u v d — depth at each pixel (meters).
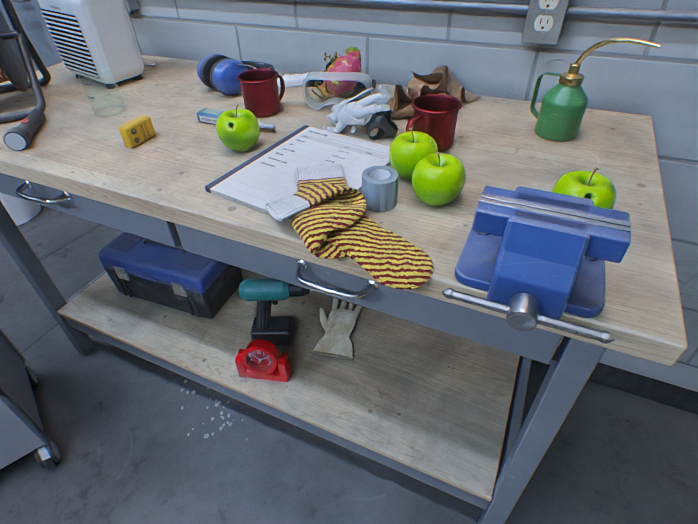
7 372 1.247
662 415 1.349
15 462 1.307
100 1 1.028
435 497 1.192
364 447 1.090
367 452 1.100
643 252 0.575
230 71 1.016
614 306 0.505
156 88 1.130
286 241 0.632
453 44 1.004
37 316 1.763
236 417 1.394
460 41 0.994
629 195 0.678
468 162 0.776
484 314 0.629
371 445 1.057
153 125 0.949
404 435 1.074
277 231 0.639
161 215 0.729
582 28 0.884
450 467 1.011
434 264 0.571
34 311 1.785
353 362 1.244
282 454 1.297
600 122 0.882
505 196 0.463
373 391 1.170
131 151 0.856
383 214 0.662
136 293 1.453
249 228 0.651
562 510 1.156
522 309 0.426
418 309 0.682
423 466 1.015
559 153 0.789
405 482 1.224
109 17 1.055
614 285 0.531
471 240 0.584
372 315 1.377
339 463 1.271
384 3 0.988
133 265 1.344
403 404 1.138
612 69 0.904
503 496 0.924
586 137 0.834
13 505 1.214
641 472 1.223
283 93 0.999
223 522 1.163
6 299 1.845
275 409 1.182
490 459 1.022
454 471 1.004
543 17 0.862
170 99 1.066
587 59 0.912
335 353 1.250
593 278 0.521
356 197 0.644
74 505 1.208
